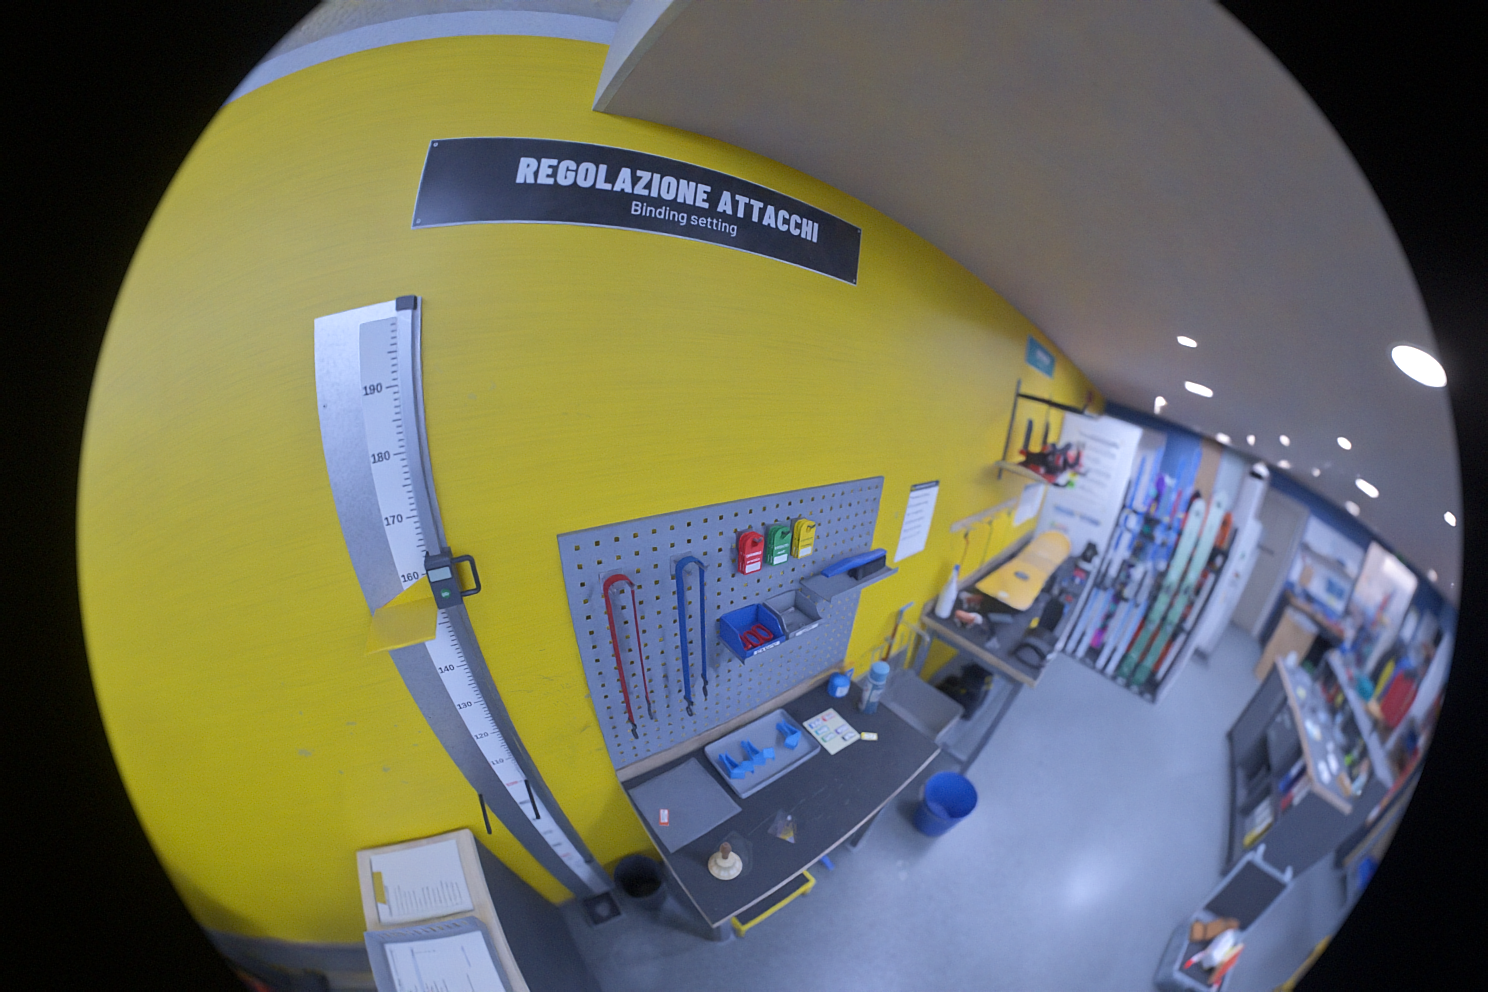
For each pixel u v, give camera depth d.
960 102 0.286
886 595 1.488
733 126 0.445
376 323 0.314
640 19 0.194
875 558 1.135
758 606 1.000
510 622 0.625
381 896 0.343
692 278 0.603
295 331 0.224
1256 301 0.306
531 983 0.367
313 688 0.362
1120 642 2.921
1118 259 0.562
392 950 0.235
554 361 0.524
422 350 0.384
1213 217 0.211
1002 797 1.656
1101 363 1.945
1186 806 1.189
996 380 1.483
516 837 0.770
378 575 0.430
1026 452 1.786
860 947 0.999
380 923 0.280
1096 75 0.120
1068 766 1.769
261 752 0.247
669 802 0.902
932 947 0.956
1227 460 2.944
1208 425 2.320
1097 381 2.866
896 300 0.930
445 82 0.173
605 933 0.958
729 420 0.771
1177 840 1.010
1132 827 1.236
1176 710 1.982
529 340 0.486
